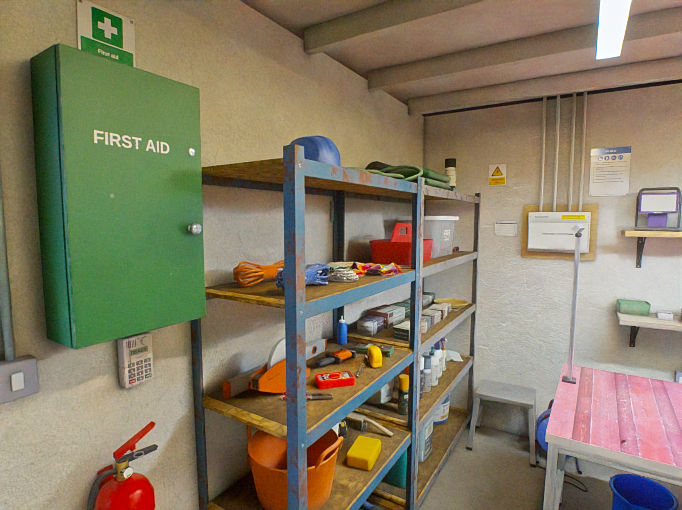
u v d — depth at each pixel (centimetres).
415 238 177.4
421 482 210.1
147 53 110.0
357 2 148.0
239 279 127.1
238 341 146.2
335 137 194.9
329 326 199.1
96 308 87.8
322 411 122.6
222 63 132.9
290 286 102.8
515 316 273.4
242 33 139.7
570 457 249.8
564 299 255.9
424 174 185.6
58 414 95.2
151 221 98.3
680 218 211.6
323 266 133.0
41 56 82.9
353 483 146.9
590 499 210.8
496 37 175.8
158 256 100.4
